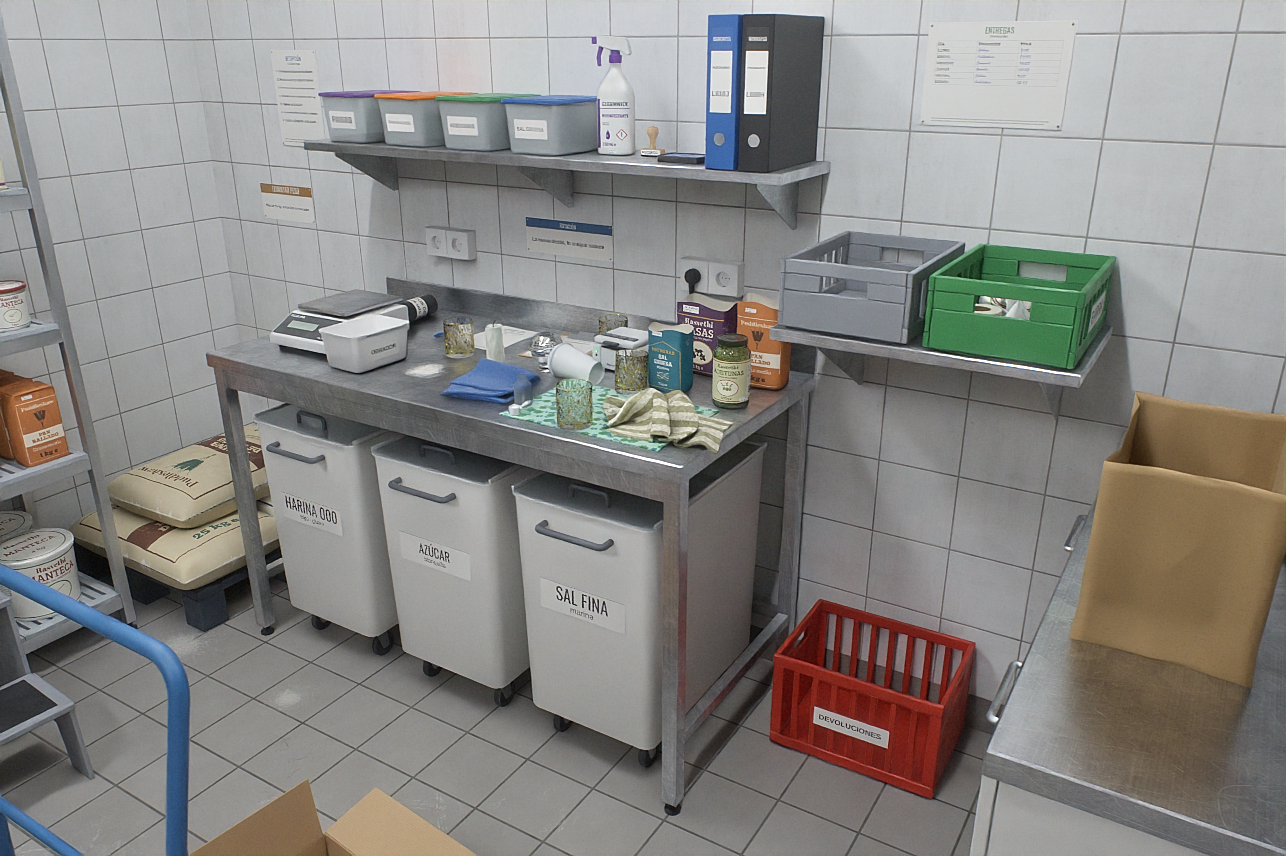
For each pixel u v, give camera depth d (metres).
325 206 3.260
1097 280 1.841
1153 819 1.082
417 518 2.499
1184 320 2.023
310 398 2.531
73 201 3.113
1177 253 1.991
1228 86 1.859
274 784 2.395
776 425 2.612
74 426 3.254
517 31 2.653
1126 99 1.954
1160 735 1.189
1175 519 1.274
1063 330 1.777
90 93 3.094
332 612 2.846
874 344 1.972
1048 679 1.294
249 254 3.547
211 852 1.797
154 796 2.357
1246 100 1.852
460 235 2.936
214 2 3.234
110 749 2.515
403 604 2.652
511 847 2.206
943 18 2.084
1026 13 1.999
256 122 3.309
